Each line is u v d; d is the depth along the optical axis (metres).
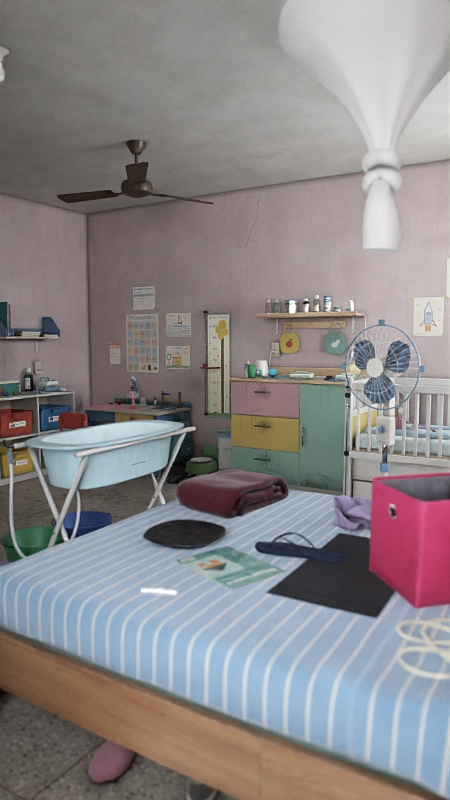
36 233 5.362
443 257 4.169
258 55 2.581
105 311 5.868
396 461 3.753
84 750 1.669
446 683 1.146
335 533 2.068
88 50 2.522
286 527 2.138
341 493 4.217
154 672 1.396
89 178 4.578
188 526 2.117
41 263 5.432
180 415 5.178
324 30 1.535
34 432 5.084
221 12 2.229
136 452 2.572
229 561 1.796
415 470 3.778
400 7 1.430
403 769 1.074
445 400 4.252
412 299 4.307
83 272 5.896
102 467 2.417
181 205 5.286
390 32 1.479
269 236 4.863
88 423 5.469
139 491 4.608
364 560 1.805
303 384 4.274
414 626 1.381
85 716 1.489
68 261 5.716
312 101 3.094
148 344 5.619
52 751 1.663
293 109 3.205
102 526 2.929
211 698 1.313
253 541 1.990
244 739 1.234
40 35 2.384
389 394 2.763
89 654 1.508
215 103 3.122
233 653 1.293
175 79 2.824
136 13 2.231
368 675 1.172
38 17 2.246
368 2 1.430
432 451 3.708
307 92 2.979
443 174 4.115
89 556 1.850
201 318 5.283
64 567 1.758
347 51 1.548
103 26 2.324
